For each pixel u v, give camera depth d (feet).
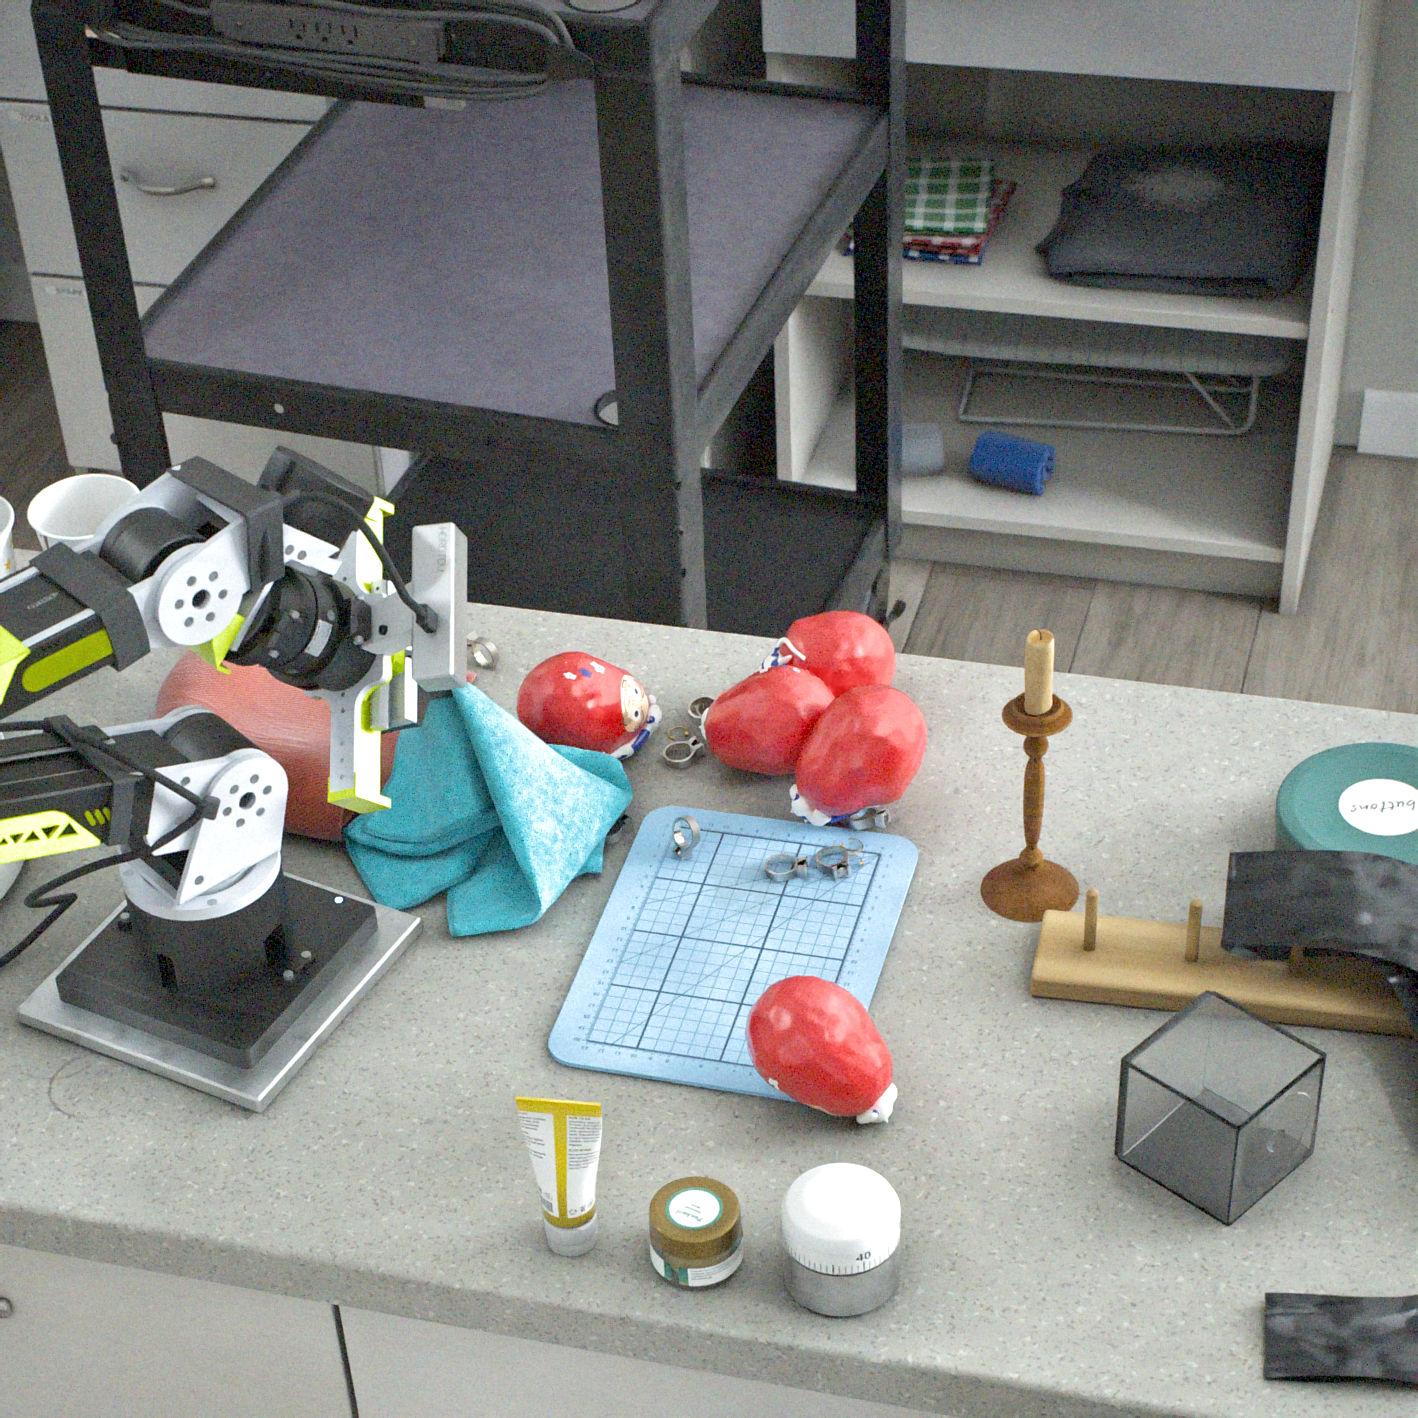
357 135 10.426
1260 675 11.533
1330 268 10.762
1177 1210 5.585
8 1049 6.116
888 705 6.244
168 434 12.378
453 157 10.266
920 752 6.282
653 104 8.156
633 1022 6.023
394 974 6.192
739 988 6.071
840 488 11.450
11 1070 6.072
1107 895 6.207
